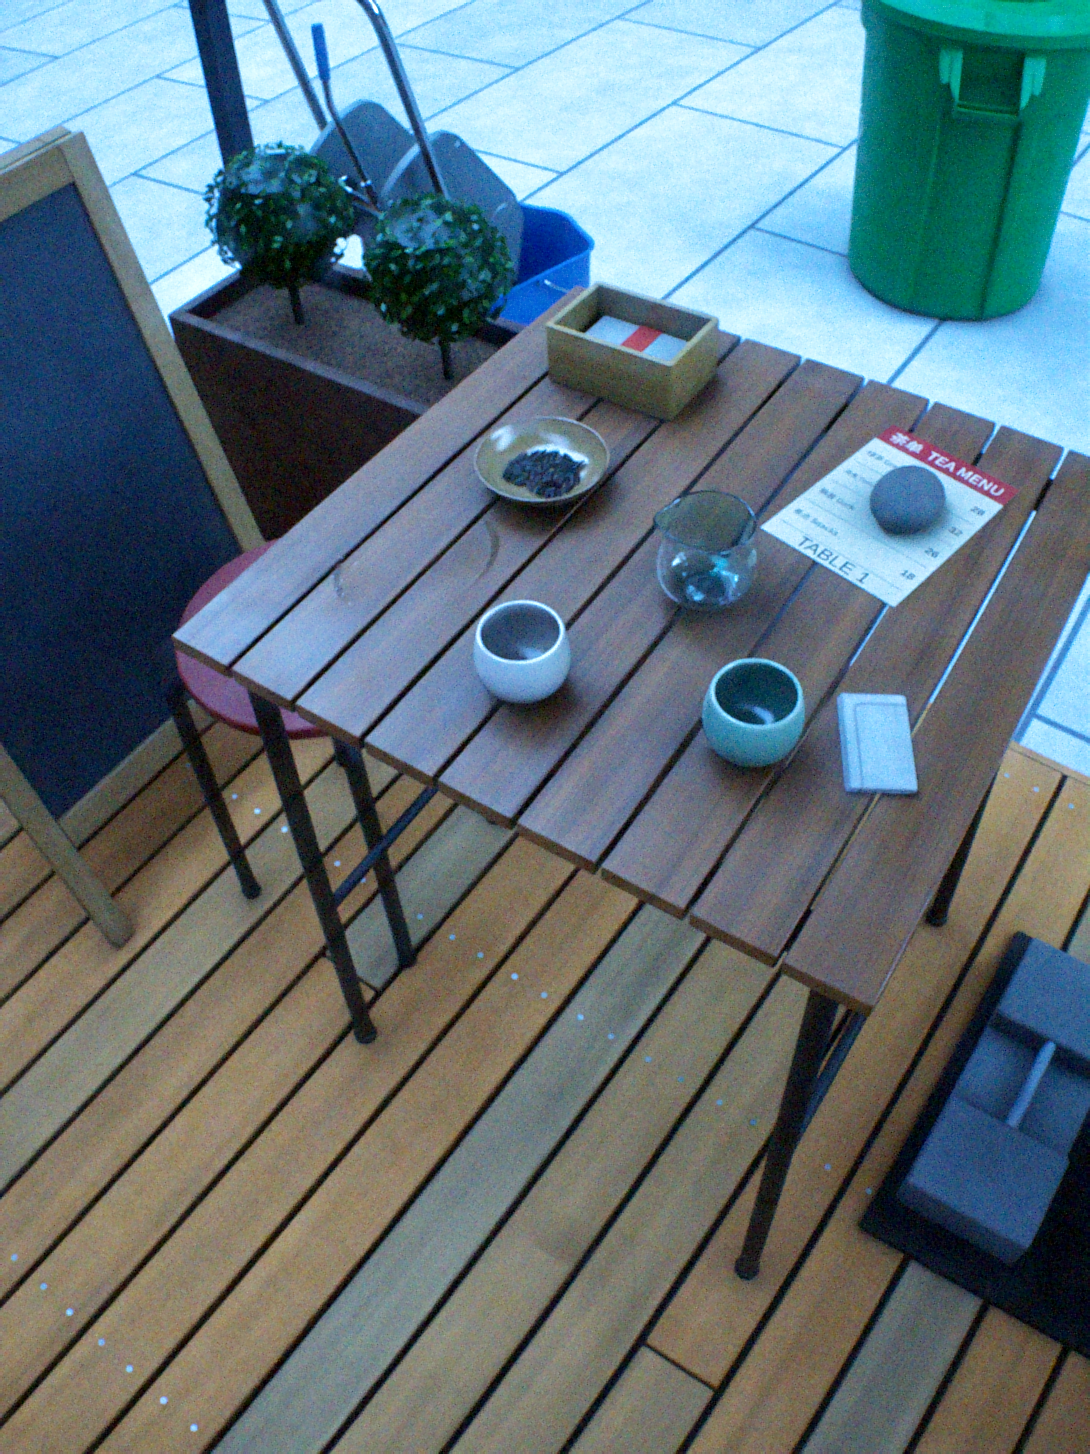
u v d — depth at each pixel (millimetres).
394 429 1638
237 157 1607
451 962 1525
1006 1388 1150
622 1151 1353
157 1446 1149
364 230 2103
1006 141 2384
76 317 1292
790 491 989
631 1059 1428
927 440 1028
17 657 1342
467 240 1485
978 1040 1403
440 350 1743
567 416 1069
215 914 1585
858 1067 1404
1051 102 2306
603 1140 1363
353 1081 1423
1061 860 1576
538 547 959
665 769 813
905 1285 1232
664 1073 1414
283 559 963
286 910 1586
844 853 1604
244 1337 1226
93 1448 1159
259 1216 1316
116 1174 1357
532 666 805
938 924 1517
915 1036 1425
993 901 1542
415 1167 1351
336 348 1761
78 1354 1213
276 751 1022
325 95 1812
